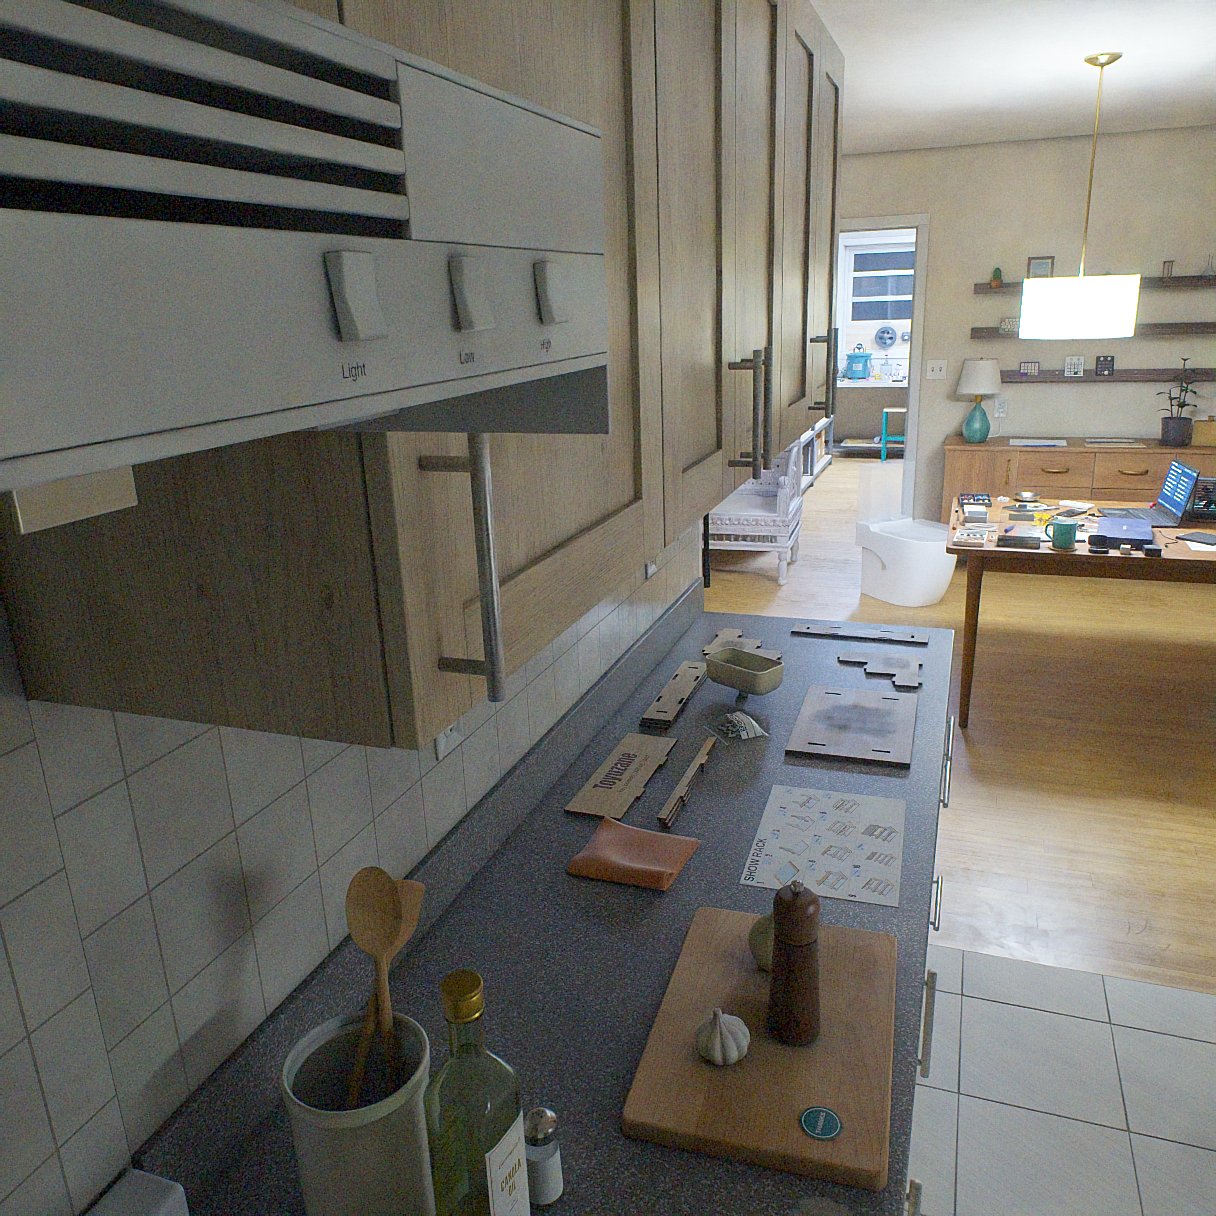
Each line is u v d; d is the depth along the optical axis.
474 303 0.339
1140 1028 2.317
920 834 1.458
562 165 0.416
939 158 5.690
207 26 0.255
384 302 0.299
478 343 0.357
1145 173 5.373
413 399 0.319
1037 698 4.177
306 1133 0.803
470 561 0.671
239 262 0.240
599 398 0.489
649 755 1.728
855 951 1.171
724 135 1.188
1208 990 2.432
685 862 1.407
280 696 0.632
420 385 0.324
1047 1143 2.017
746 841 1.457
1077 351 5.736
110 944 0.802
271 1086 0.994
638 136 0.903
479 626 0.673
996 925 2.708
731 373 1.307
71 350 0.197
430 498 0.599
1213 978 2.473
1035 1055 2.248
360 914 0.870
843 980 1.123
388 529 0.569
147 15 0.244
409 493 0.577
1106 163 5.421
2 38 0.259
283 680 0.628
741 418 1.382
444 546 0.620
